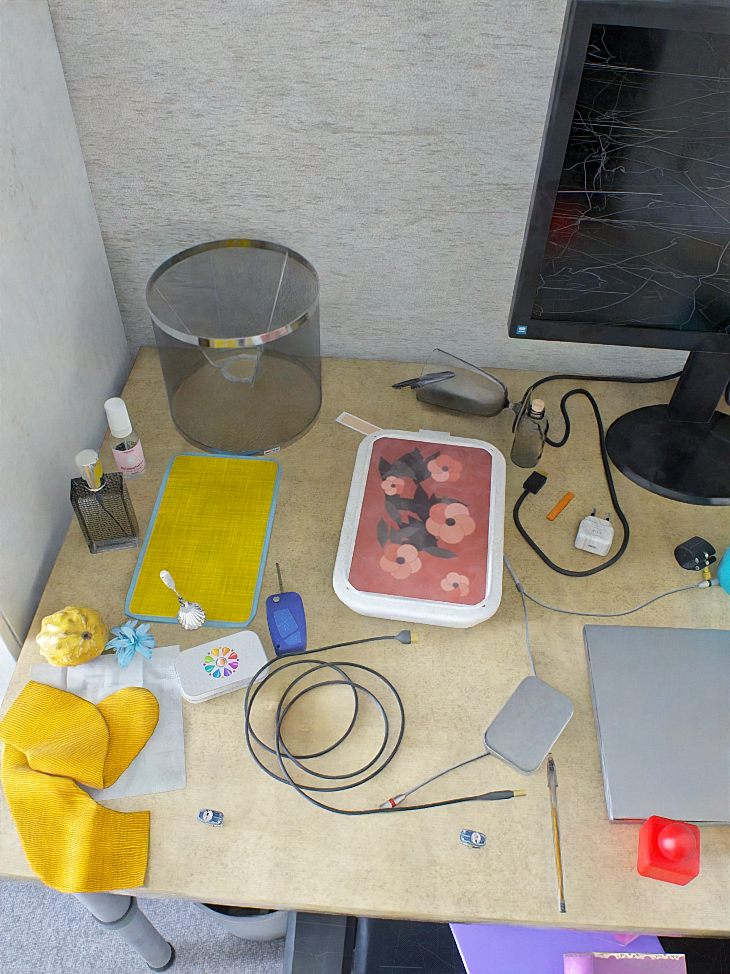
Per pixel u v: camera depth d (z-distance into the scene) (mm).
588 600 916
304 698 827
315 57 879
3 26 749
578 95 723
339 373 1163
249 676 822
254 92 914
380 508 943
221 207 1029
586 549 957
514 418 1110
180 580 916
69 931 1325
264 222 1042
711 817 737
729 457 1050
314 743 796
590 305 896
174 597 901
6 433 831
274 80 902
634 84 711
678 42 680
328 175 986
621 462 1047
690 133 740
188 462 1037
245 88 911
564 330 922
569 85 714
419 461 994
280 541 961
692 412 1078
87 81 914
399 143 949
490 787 771
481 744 800
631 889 710
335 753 790
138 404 1111
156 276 993
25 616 905
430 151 954
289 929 769
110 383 1133
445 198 999
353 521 927
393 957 919
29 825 731
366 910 701
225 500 996
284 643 853
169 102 928
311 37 863
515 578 927
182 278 1117
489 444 1018
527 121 917
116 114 943
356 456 1056
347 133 944
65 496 1000
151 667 846
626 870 721
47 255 896
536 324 918
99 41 879
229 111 933
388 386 1147
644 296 881
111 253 1093
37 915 1340
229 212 1034
